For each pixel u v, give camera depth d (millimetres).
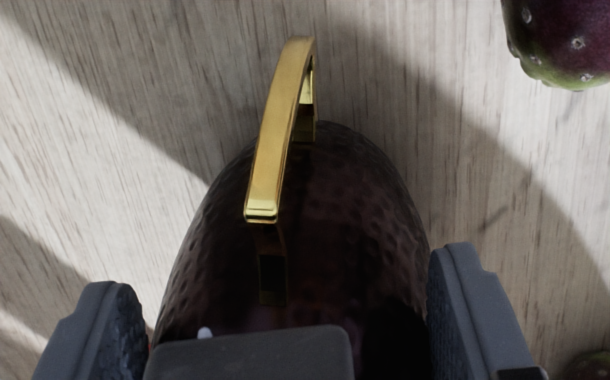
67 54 241
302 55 177
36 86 251
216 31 227
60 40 238
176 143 256
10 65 247
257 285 165
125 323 163
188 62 235
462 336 137
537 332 283
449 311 148
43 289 316
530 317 279
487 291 146
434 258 163
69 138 262
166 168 263
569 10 155
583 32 156
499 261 265
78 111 254
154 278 300
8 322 334
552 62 167
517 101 225
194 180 265
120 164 266
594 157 232
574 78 168
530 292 271
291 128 157
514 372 125
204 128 250
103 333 149
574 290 267
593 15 152
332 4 215
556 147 232
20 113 259
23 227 294
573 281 265
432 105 230
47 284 313
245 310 162
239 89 238
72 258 301
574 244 255
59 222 289
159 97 245
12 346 345
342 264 171
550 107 224
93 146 263
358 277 170
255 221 143
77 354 142
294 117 160
